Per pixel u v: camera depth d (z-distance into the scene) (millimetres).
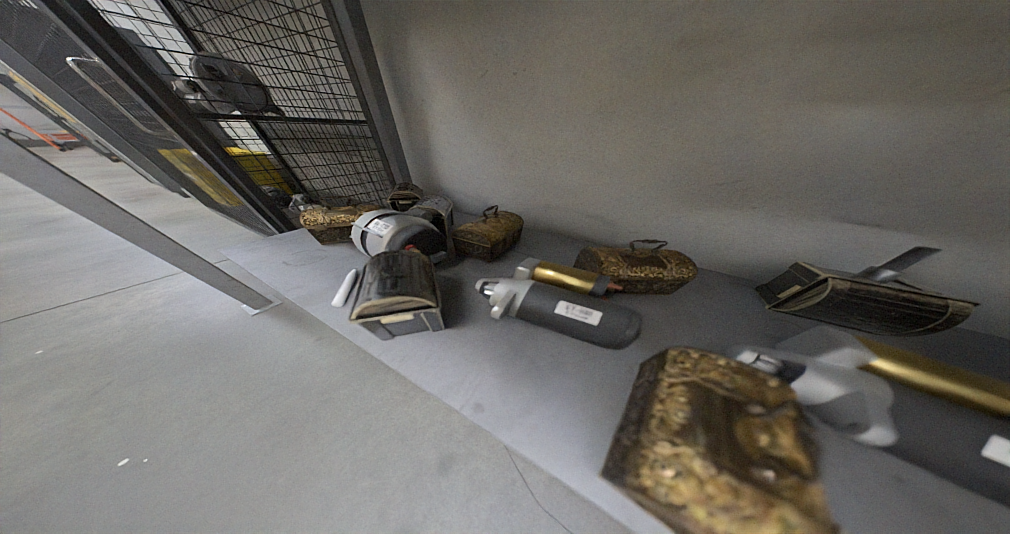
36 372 398
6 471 288
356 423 347
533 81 409
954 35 219
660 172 413
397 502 276
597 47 340
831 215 347
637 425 174
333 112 721
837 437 204
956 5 210
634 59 331
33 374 394
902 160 282
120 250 759
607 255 337
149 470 293
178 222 972
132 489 278
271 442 323
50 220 945
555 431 201
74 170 1751
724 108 322
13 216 968
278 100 796
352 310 227
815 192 338
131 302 552
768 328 318
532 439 195
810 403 196
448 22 407
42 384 381
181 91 727
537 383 238
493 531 259
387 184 860
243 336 478
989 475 150
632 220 502
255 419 347
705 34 287
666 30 299
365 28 437
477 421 205
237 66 517
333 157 909
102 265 681
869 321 284
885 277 295
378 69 487
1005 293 318
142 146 716
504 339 286
